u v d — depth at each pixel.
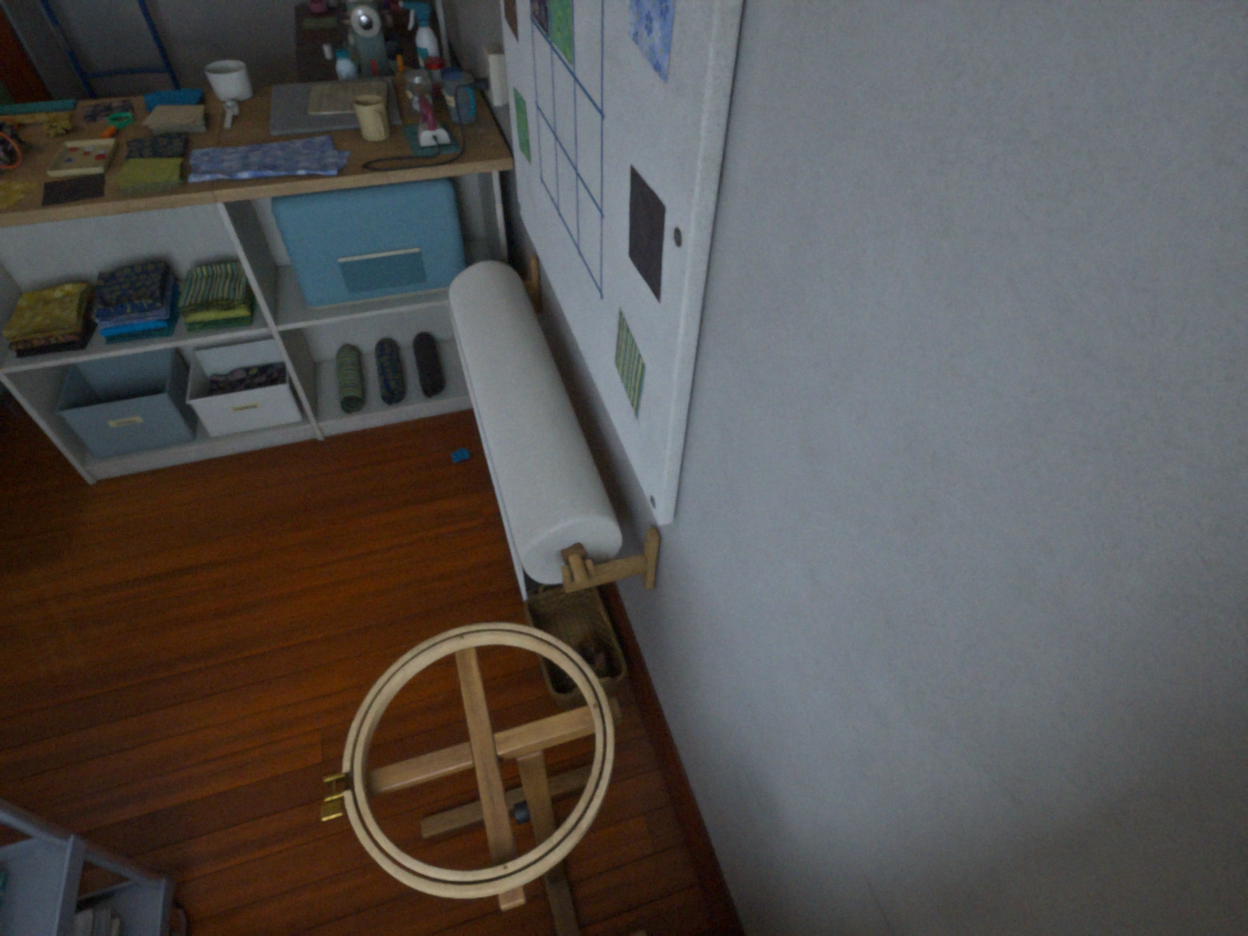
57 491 2.102
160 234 1.965
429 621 1.849
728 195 0.689
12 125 1.811
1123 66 0.302
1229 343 0.285
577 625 1.850
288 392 2.129
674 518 1.119
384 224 1.874
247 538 2.009
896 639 0.571
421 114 1.816
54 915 1.011
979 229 0.397
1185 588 0.326
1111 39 0.304
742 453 0.796
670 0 0.645
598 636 1.830
